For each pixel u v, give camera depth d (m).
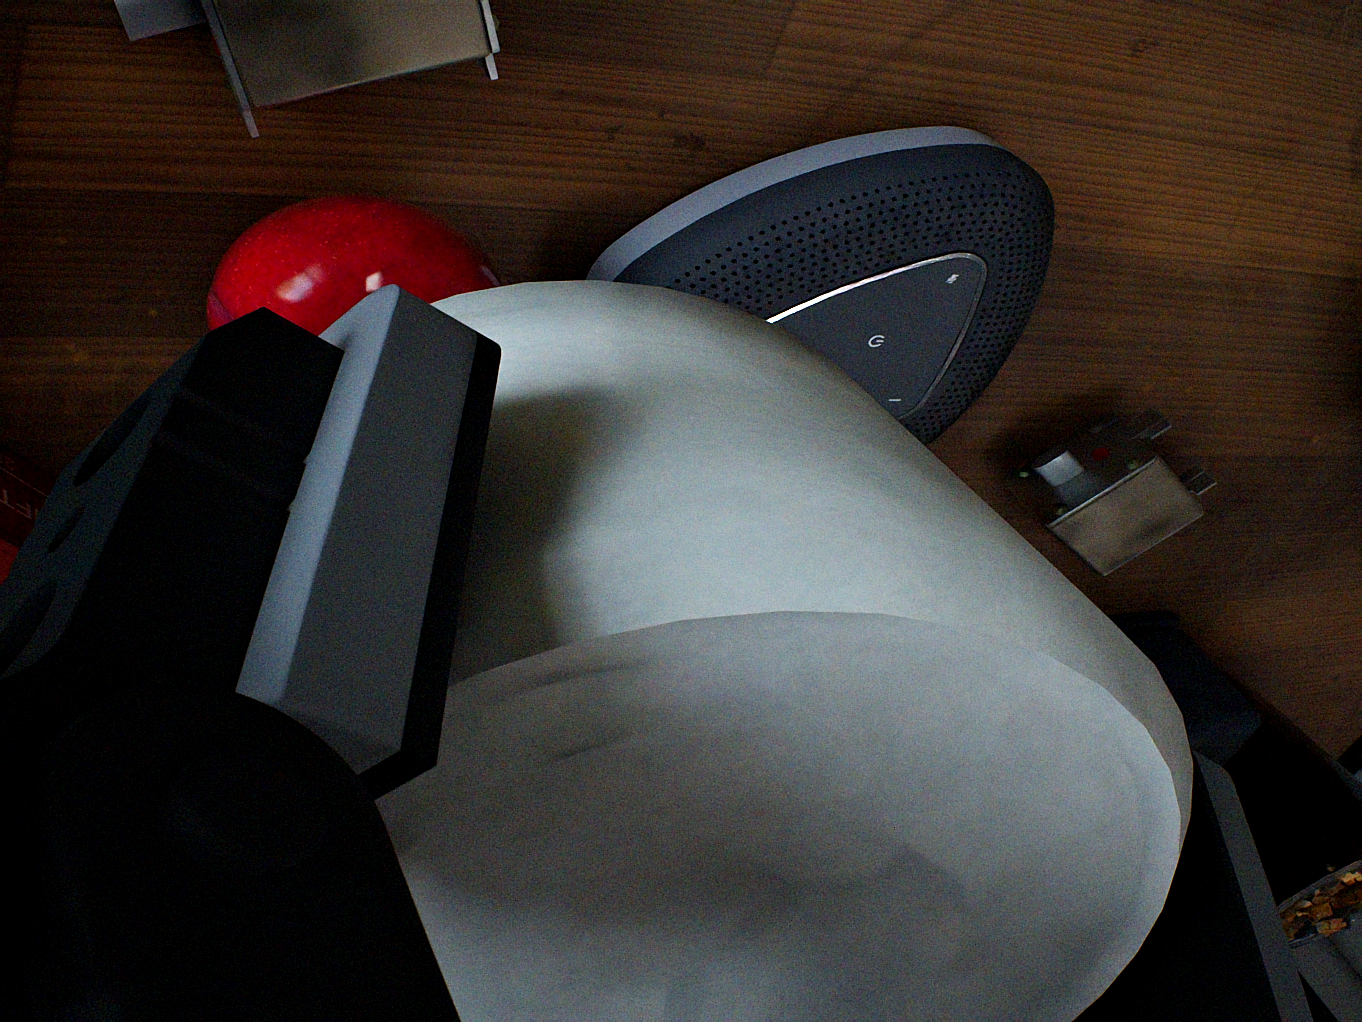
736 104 0.357
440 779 0.074
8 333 0.337
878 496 0.083
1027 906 0.088
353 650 0.058
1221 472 0.548
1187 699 0.559
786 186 0.360
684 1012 0.088
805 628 0.074
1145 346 0.477
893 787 0.080
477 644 0.072
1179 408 0.508
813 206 0.355
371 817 0.051
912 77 0.366
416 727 0.057
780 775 0.078
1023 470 0.501
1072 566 0.561
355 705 0.056
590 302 0.116
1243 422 0.528
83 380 0.355
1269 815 0.605
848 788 0.079
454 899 0.078
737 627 0.073
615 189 0.365
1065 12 0.365
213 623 0.059
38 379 0.350
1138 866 0.088
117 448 0.076
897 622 0.075
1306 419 0.541
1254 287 0.472
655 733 0.075
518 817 0.077
